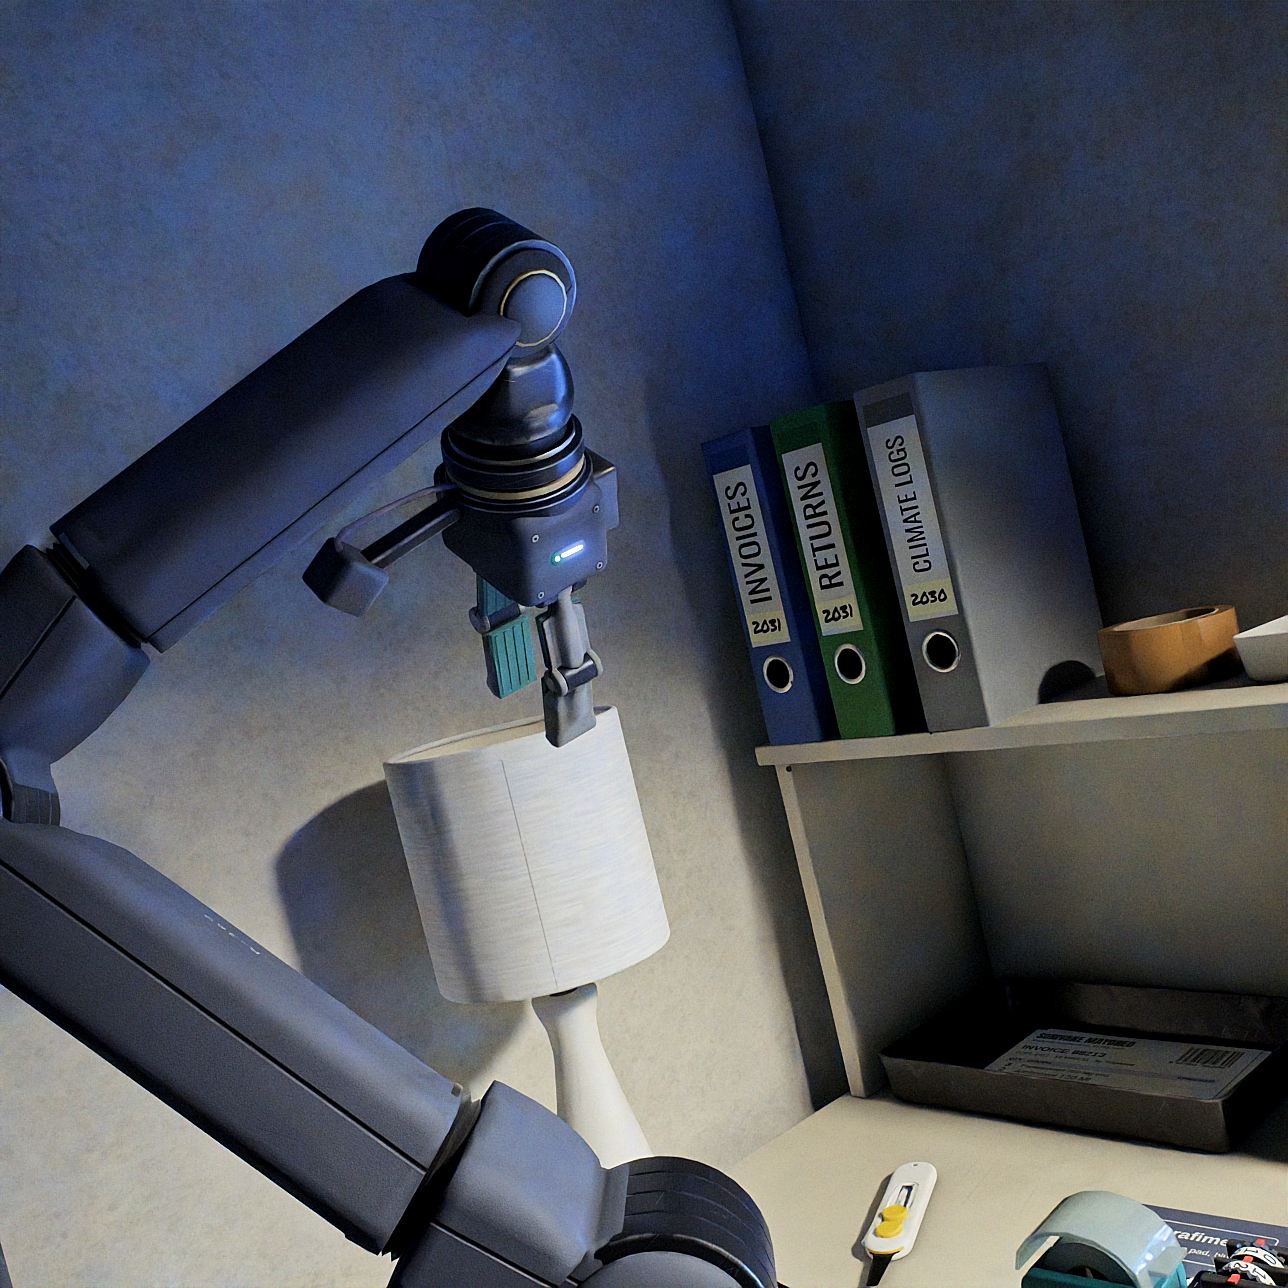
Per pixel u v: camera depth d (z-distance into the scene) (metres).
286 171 1.028
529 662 0.737
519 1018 1.084
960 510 1.040
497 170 1.157
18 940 0.472
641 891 0.902
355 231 1.061
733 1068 1.225
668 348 1.264
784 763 1.200
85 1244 0.859
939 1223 0.984
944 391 1.045
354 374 0.529
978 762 1.324
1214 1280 0.611
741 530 1.176
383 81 1.092
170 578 0.512
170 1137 0.900
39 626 0.494
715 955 1.225
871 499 1.115
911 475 1.038
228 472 0.518
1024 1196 0.995
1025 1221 0.960
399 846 1.031
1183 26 1.059
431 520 0.611
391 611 1.047
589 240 1.215
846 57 1.282
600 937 0.873
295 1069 0.475
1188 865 1.188
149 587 0.508
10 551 0.873
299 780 0.984
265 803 0.966
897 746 1.104
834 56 1.292
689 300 1.288
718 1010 1.221
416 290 0.558
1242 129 1.044
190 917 0.493
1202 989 1.204
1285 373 1.060
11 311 0.888
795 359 1.376
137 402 0.936
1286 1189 0.924
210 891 0.934
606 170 1.237
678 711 1.226
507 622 0.723
